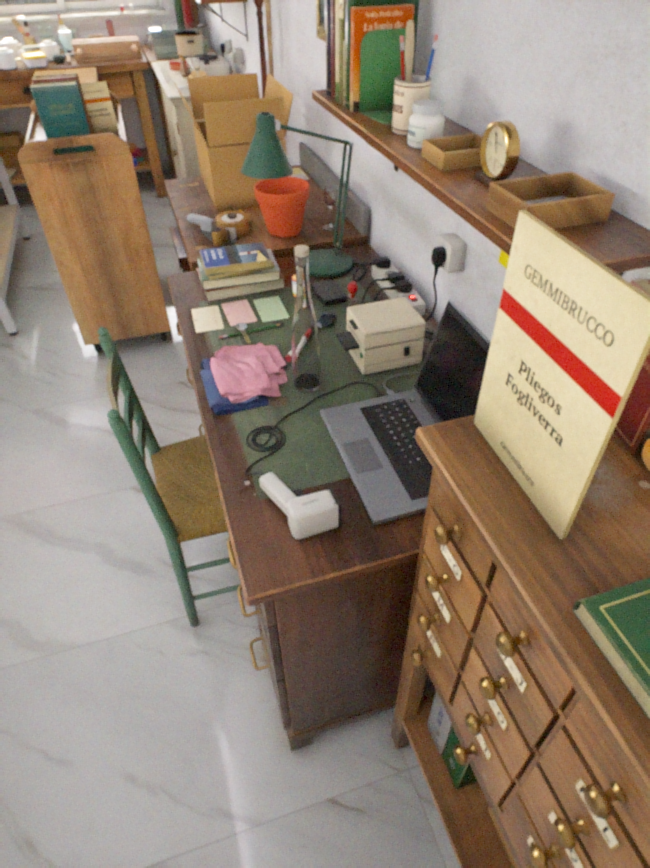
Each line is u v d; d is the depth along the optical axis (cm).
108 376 133.1
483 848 115.8
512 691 71.7
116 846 132.3
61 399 254.0
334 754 146.2
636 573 59.8
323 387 135.3
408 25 114.2
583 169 95.4
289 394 133.5
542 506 65.1
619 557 61.3
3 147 414.8
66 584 184.0
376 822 135.2
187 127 313.8
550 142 101.5
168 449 167.8
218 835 133.6
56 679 161.2
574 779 61.7
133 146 432.5
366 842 132.3
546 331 57.8
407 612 118.9
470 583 77.0
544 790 69.2
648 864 53.3
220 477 114.3
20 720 153.1
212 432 124.1
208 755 146.3
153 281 257.3
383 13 124.3
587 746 57.7
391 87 133.9
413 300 156.0
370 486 110.0
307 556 100.1
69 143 213.2
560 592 58.3
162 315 269.2
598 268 49.0
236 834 133.7
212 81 217.4
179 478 159.1
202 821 135.7
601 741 55.1
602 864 59.9
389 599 112.9
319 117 219.3
